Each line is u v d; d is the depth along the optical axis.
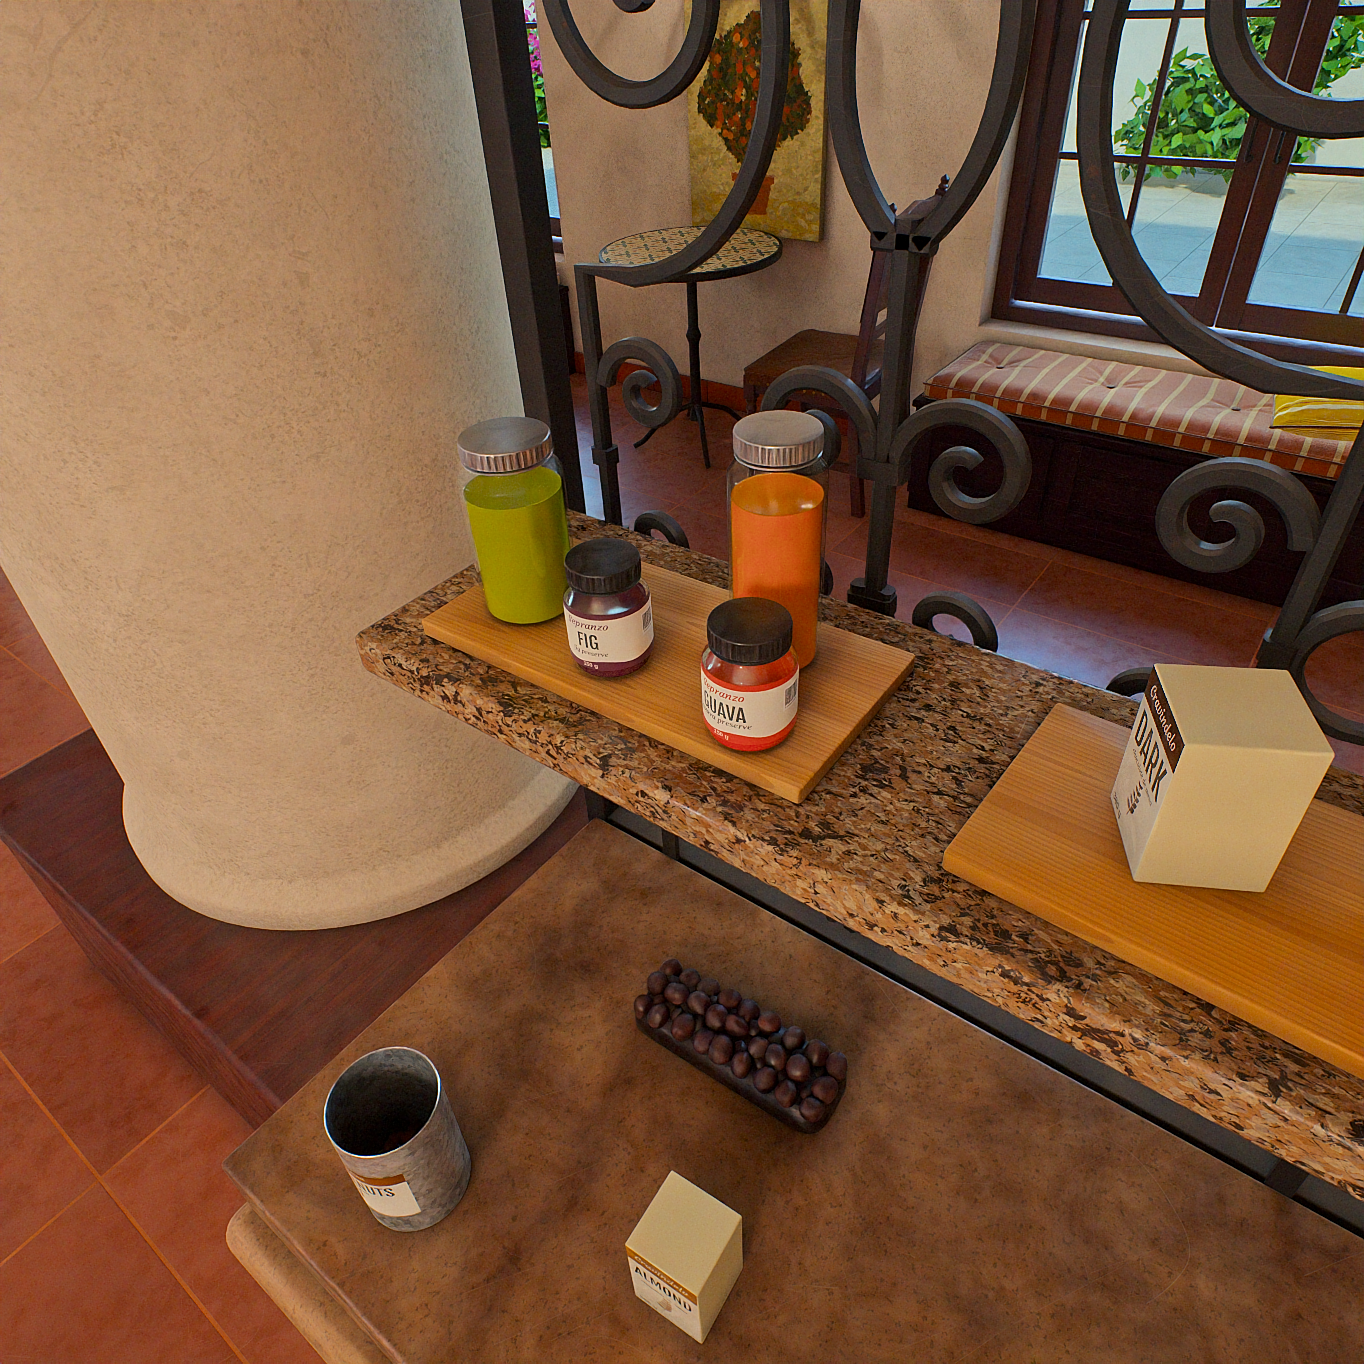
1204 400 2.722
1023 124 2.942
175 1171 1.618
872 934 0.623
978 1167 0.961
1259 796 0.527
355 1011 1.284
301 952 1.366
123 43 0.780
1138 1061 0.532
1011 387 2.880
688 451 3.771
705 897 1.252
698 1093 1.040
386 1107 0.982
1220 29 0.522
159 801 1.342
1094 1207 0.925
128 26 0.776
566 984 1.159
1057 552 3.014
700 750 0.710
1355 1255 0.879
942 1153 0.974
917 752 0.710
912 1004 1.110
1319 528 0.623
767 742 0.684
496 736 0.806
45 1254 1.525
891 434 0.780
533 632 0.837
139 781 1.337
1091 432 2.775
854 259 3.403
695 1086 1.046
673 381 0.897
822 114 3.168
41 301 0.877
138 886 1.484
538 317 0.948
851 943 1.193
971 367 3.014
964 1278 0.883
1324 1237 0.892
